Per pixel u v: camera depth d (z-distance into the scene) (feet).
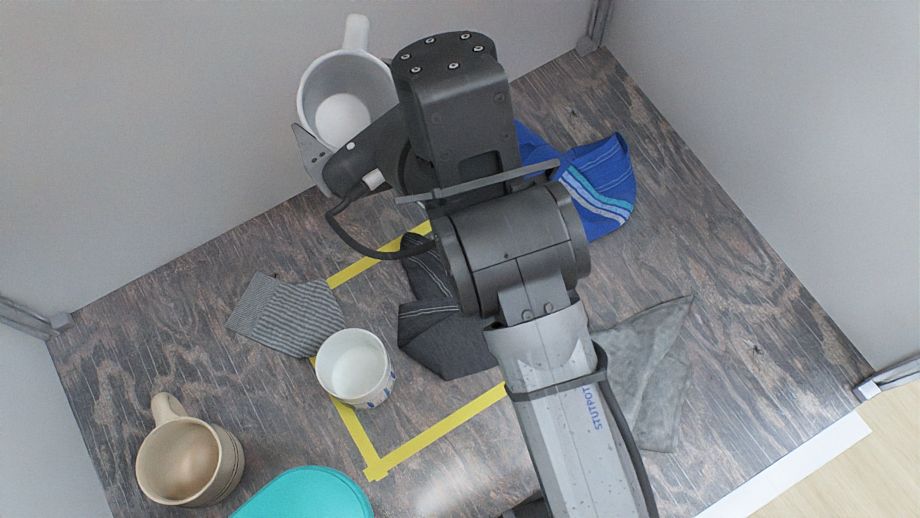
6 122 2.022
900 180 2.184
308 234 3.072
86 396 2.845
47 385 2.746
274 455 2.740
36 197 2.322
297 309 2.890
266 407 2.807
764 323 2.872
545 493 1.219
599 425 1.193
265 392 2.829
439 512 2.648
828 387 2.773
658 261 2.980
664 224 3.040
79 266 2.741
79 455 2.686
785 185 2.694
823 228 2.625
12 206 2.300
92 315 2.967
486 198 1.327
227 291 2.988
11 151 2.115
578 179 3.004
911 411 5.423
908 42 1.918
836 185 2.446
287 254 3.041
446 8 2.631
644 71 3.179
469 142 1.221
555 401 1.185
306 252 3.042
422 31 2.666
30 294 2.725
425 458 2.719
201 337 2.919
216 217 2.955
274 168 2.885
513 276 1.148
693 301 2.913
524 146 3.162
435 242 1.324
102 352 2.908
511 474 2.689
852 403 2.749
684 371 2.778
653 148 3.174
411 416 2.778
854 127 2.239
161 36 2.056
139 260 2.918
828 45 2.165
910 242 2.279
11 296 2.675
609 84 3.302
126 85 2.136
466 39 1.291
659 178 3.120
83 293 2.902
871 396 2.698
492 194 1.326
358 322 2.922
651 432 2.644
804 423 2.727
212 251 3.056
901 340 2.561
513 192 1.290
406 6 2.505
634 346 2.743
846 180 2.391
